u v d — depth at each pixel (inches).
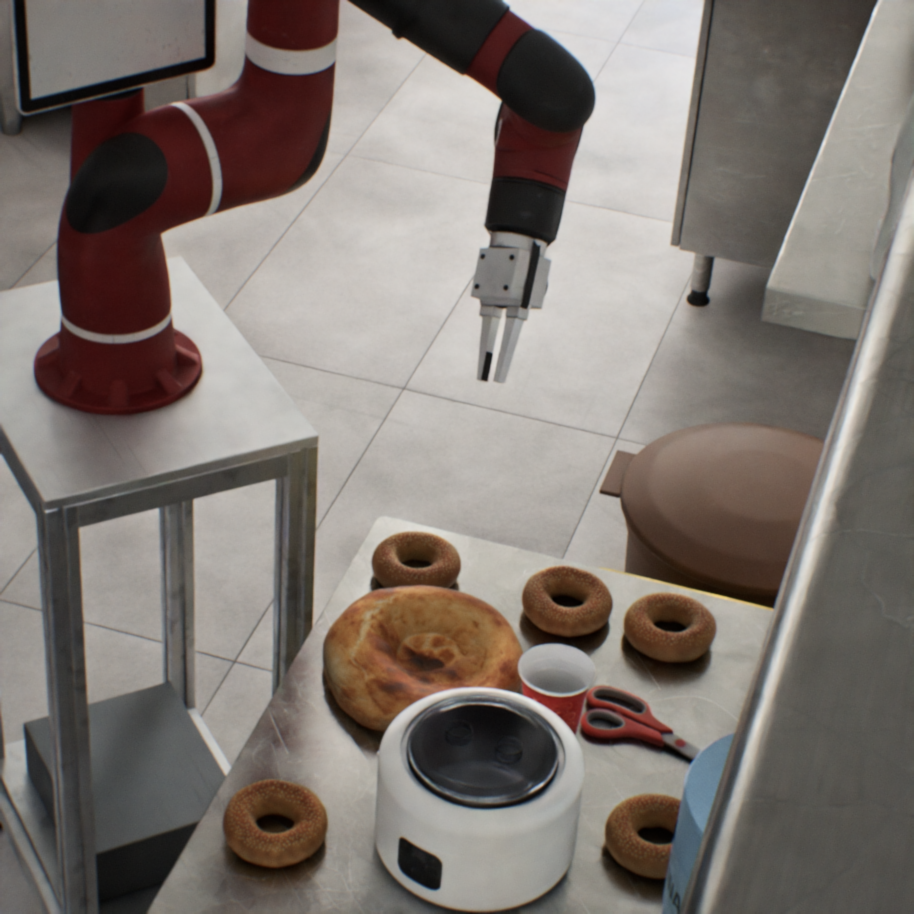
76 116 98.03
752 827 4.39
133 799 120.67
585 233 195.37
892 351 5.90
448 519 159.58
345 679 89.78
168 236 190.23
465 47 85.73
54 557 100.07
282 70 97.23
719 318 184.95
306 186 199.14
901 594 5.02
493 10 85.84
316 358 175.93
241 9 199.00
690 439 125.67
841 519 5.26
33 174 197.71
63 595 101.97
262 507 159.32
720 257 181.37
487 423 169.97
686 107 217.36
